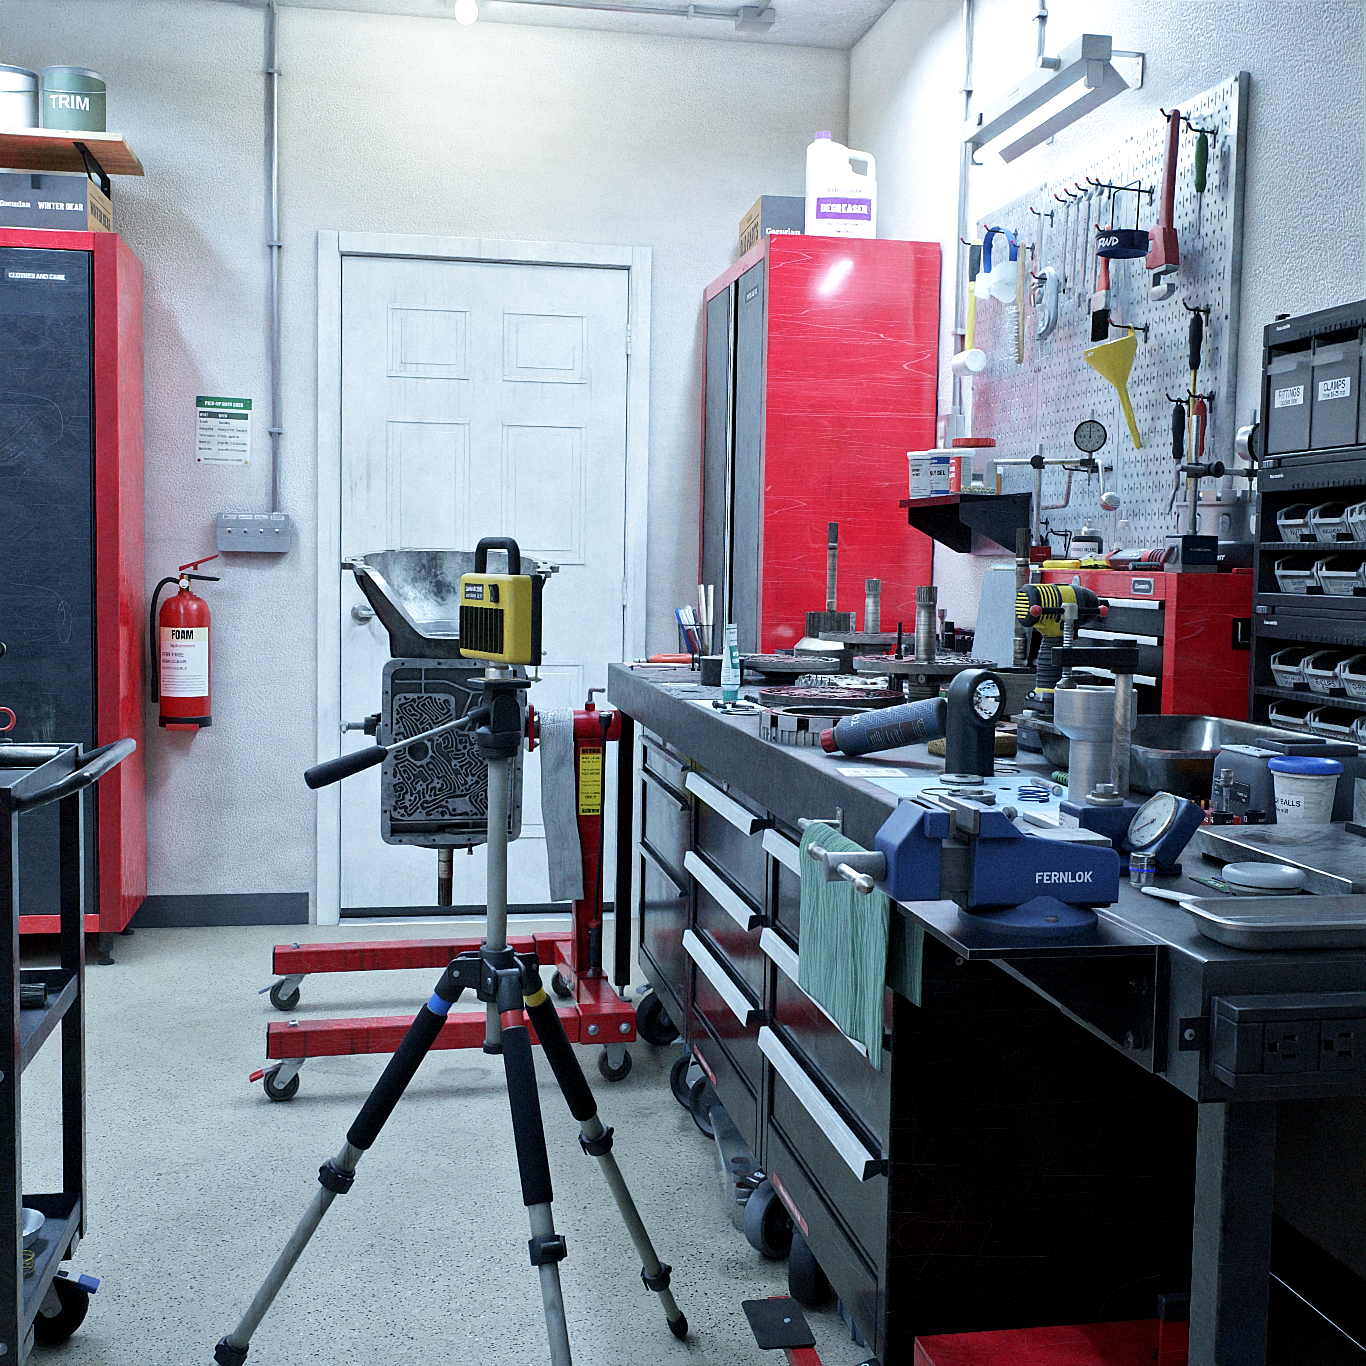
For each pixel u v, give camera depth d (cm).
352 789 490.1
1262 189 263.7
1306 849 137.4
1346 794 165.0
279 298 475.7
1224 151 272.1
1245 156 268.7
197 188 469.3
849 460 415.5
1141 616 243.6
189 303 471.2
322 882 488.6
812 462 413.8
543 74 484.9
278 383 477.4
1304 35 251.8
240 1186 287.1
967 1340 179.9
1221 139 273.1
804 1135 231.0
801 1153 232.6
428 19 477.7
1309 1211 248.9
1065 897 117.7
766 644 415.1
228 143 470.0
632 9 460.9
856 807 190.1
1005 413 368.4
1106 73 299.9
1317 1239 246.8
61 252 420.0
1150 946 113.8
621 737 404.5
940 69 418.7
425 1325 236.6
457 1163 299.8
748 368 432.0
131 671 449.0
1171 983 113.5
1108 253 302.3
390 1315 239.5
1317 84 248.2
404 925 490.8
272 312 473.8
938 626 418.3
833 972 177.6
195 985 419.1
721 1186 291.0
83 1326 234.5
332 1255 259.6
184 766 480.4
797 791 217.6
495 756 194.0
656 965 357.5
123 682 435.6
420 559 382.3
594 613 499.7
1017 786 192.9
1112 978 118.6
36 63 459.0
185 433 473.6
